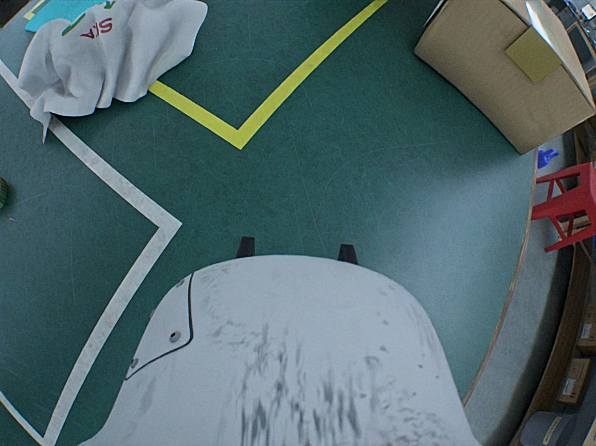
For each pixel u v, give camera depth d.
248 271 0.059
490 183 0.267
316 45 0.259
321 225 0.218
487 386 1.007
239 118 0.224
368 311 0.051
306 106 0.239
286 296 0.052
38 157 0.182
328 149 0.233
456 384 0.211
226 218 0.205
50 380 0.146
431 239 0.235
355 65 0.262
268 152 0.223
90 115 0.200
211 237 0.200
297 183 0.222
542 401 0.920
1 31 0.189
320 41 0.262
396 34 0.291
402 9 0.312
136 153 0.202
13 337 0.144
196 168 0.209
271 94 0.235
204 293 0.055
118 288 0.178
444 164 0.257
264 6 0.262
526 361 1.082
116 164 0.197
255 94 0.232
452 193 0.251
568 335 1.043
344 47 0.266
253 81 0.235
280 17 0.261
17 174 0.174
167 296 0.062
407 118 0.259
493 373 1.027
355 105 0.250
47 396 0.141
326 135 0.236
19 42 0.195
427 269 0.228
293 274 0.058
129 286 0.180
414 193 0.241
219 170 0.212
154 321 0.056
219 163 0.213
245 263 0.063
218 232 0.202
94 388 0.156
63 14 0.211
